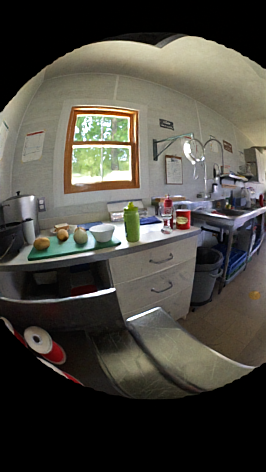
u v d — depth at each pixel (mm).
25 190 761
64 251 491
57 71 425
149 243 648
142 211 1223
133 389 54
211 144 1792
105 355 132
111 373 90
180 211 809
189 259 856
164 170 1428
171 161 1429
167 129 1374
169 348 139
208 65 675
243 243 1703
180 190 1574
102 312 181
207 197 1766
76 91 773
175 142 1452
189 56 580
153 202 1363
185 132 1510
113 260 594
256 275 1449
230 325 814
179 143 1483
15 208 502
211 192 1763
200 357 110
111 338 178
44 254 439
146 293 717
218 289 1304
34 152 743
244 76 622
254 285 1265
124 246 601
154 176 1377
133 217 621
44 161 818
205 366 88
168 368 98
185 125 1498
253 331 623
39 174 815
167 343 150
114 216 1090
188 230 803
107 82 901
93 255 517
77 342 127
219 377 50
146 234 763
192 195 1685
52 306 135
